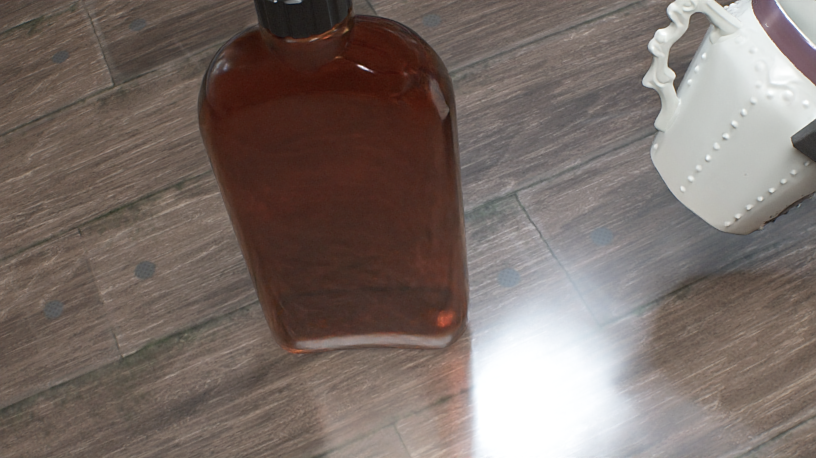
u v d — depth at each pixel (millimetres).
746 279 530
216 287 546
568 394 502
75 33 659
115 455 496
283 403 507
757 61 414
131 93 625
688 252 541
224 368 520
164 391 514
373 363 517
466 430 495
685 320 519
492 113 599
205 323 534
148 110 617
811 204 553
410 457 489
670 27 426
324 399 507
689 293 528
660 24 631
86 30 659
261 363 520
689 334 515
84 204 581
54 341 533
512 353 515
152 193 582
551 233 552
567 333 520
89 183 589
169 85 627
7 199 587
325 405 506
